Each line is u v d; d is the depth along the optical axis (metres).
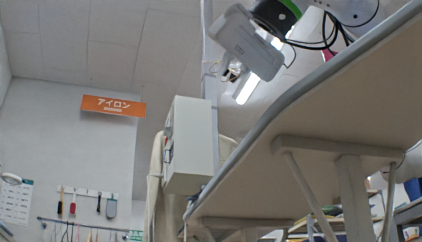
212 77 1.812
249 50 0.720
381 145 0.684
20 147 2.765
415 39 0.415
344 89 0.511
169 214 1.573
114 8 2.534
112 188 2.885
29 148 2.794
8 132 2.789
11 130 2.810
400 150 0.704
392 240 0.999
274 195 0.896
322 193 0.912
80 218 2.648
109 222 2.718
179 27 2.759
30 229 2.435
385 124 0.609
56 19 2.556
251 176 0.777
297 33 2.858
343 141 0.657
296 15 0.698
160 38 2.852
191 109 1.548
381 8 0.644
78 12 2.525
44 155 2.815
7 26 2.532
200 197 0.933
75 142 2.986
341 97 0.529
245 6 2.599
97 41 2.822
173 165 1.384
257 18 0.710
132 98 3.429
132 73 3.214
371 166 0.777
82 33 2.724
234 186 0.825
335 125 0.602
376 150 0.677
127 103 3.214
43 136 2.902
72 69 3.101
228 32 0.671
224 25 0.659
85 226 2.393
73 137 3.004
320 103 0.541
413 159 1.103
